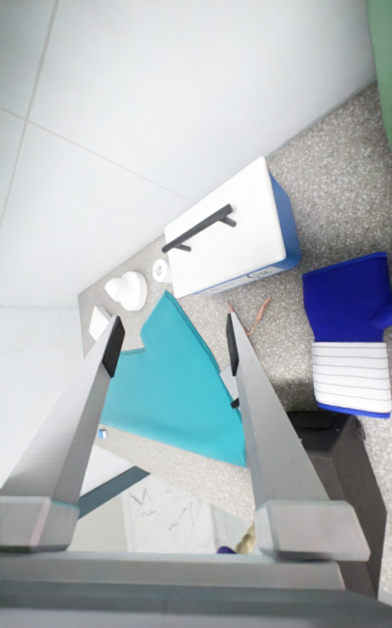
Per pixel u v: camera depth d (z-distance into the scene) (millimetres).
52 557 61
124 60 221
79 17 189
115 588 51
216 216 273
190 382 495
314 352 292
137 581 57
